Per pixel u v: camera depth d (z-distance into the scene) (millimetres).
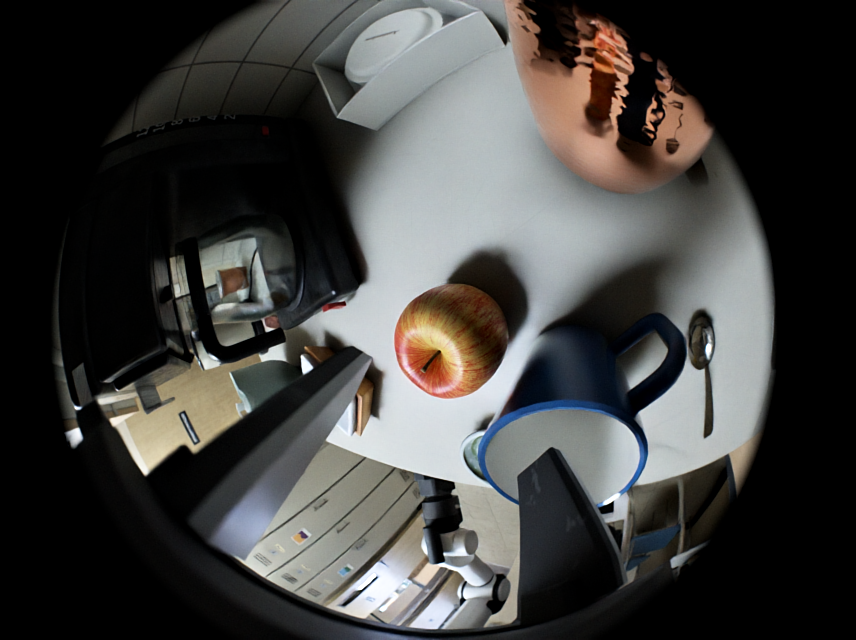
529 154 106
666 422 90
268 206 242
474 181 136
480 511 1763
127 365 56
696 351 66
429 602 1734
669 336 52
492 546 1949
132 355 61
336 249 210
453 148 133
